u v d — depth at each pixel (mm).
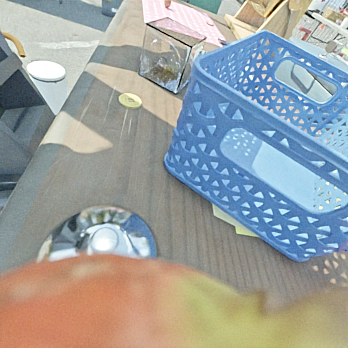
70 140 208
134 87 306
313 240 168
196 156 184
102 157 206
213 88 133
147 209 185
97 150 210
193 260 169
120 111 261
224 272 171
